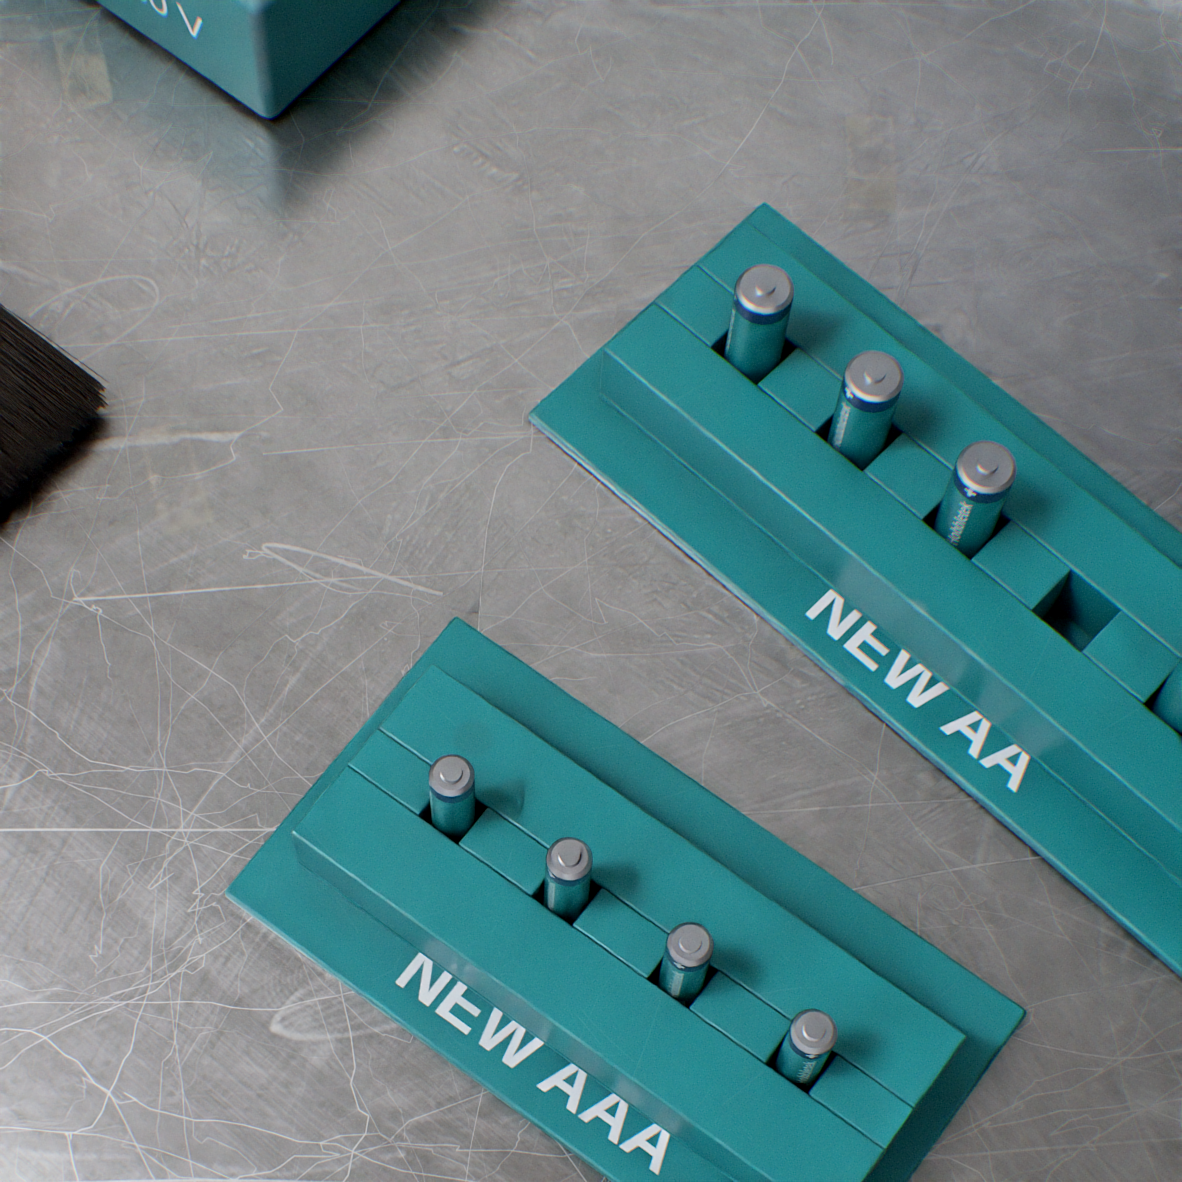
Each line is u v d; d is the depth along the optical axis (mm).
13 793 619
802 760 619
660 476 642
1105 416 651
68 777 620
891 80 688
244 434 652
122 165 681
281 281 668
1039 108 685
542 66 691
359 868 583
